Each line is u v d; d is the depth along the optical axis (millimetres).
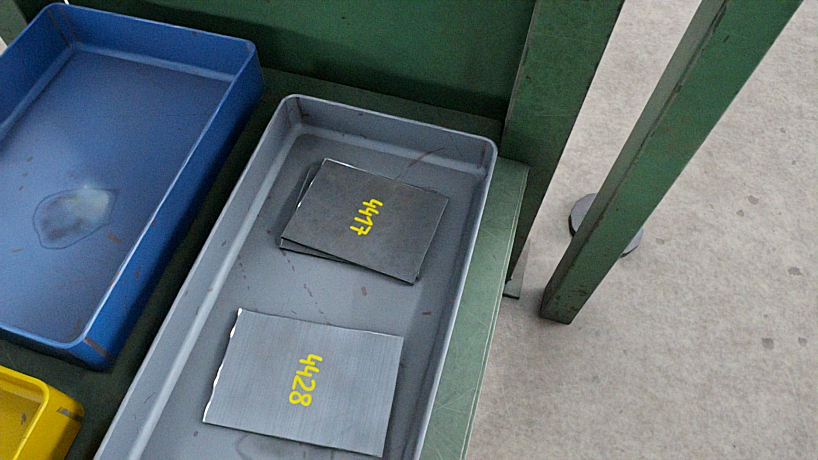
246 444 339
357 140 458
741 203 717
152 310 385
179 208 394
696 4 920
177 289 394
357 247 404
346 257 399
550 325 624
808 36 893
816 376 602
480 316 391
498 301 401
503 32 423
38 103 472
